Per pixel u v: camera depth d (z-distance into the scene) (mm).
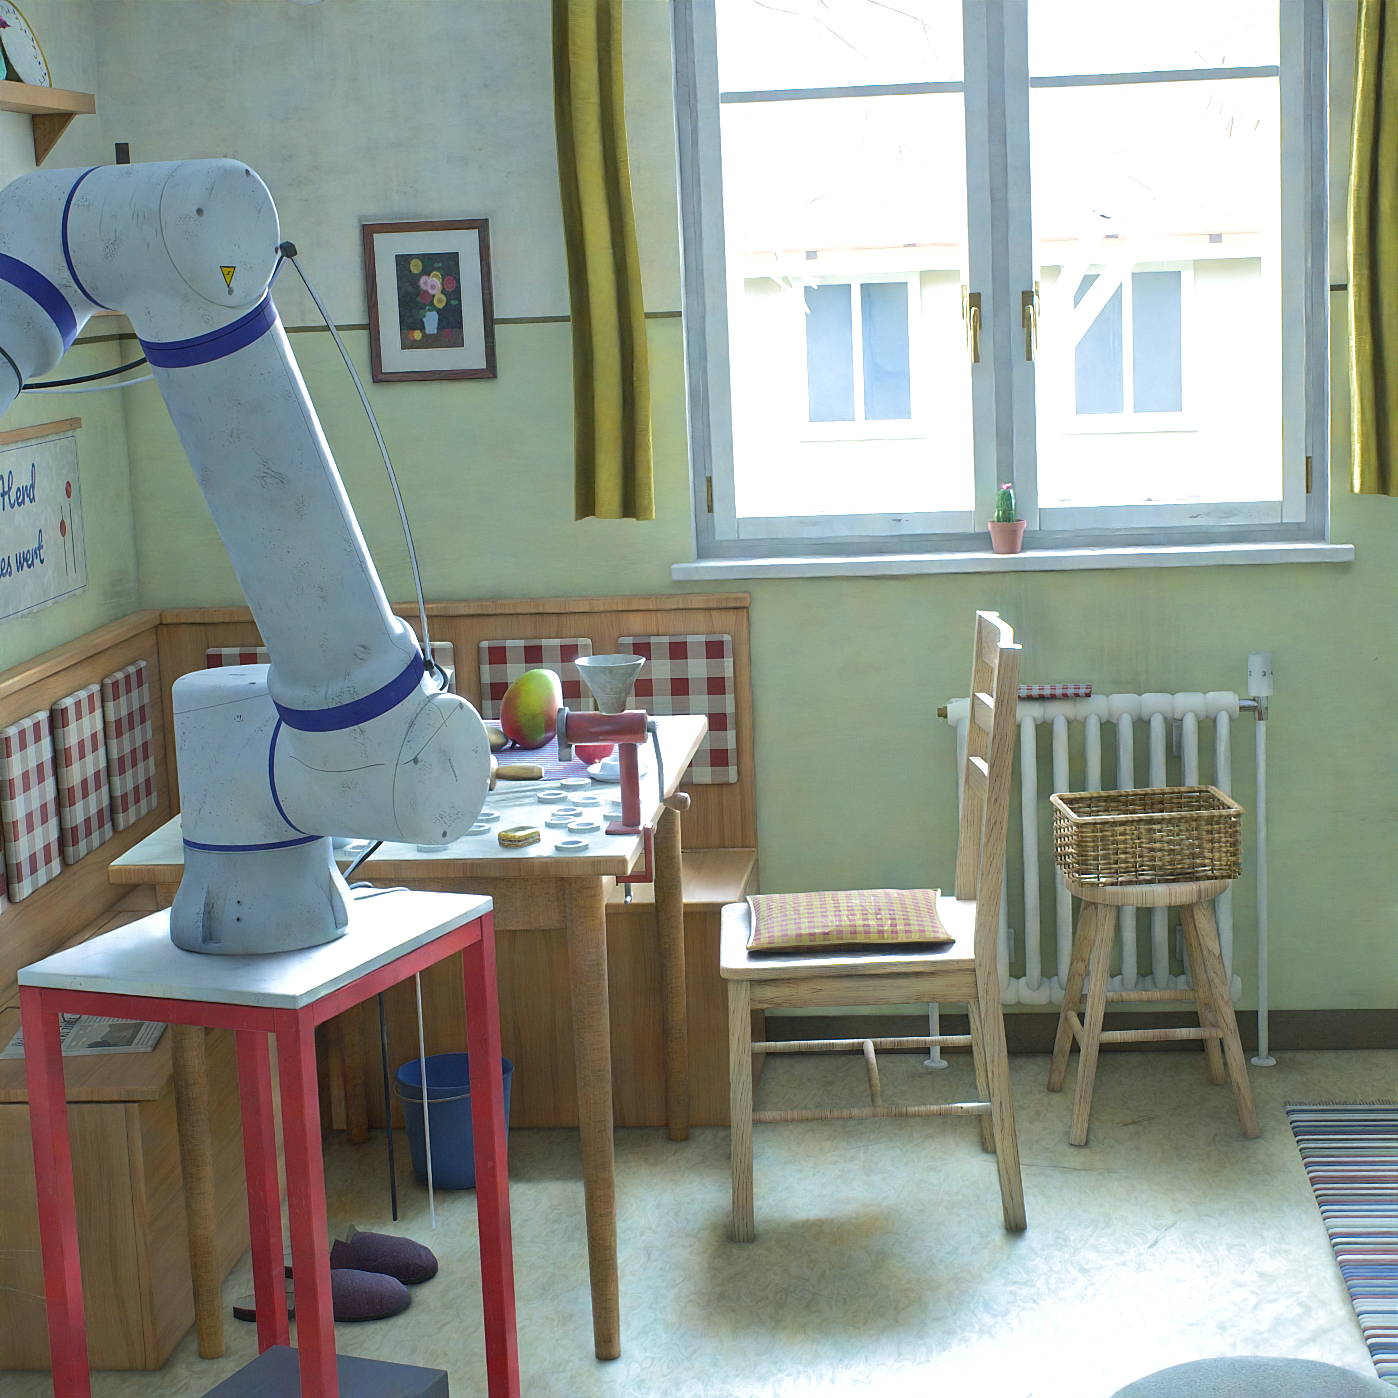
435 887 3768
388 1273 4171
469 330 5077
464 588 5176
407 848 3767
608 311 4954
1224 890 4690
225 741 2785
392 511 5165
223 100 5066
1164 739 4968
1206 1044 4949
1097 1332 3878
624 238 4942
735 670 5107
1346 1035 5142
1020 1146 4682
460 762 2749
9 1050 3997
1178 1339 3842
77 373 4921
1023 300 5016
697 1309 4025
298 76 5043
